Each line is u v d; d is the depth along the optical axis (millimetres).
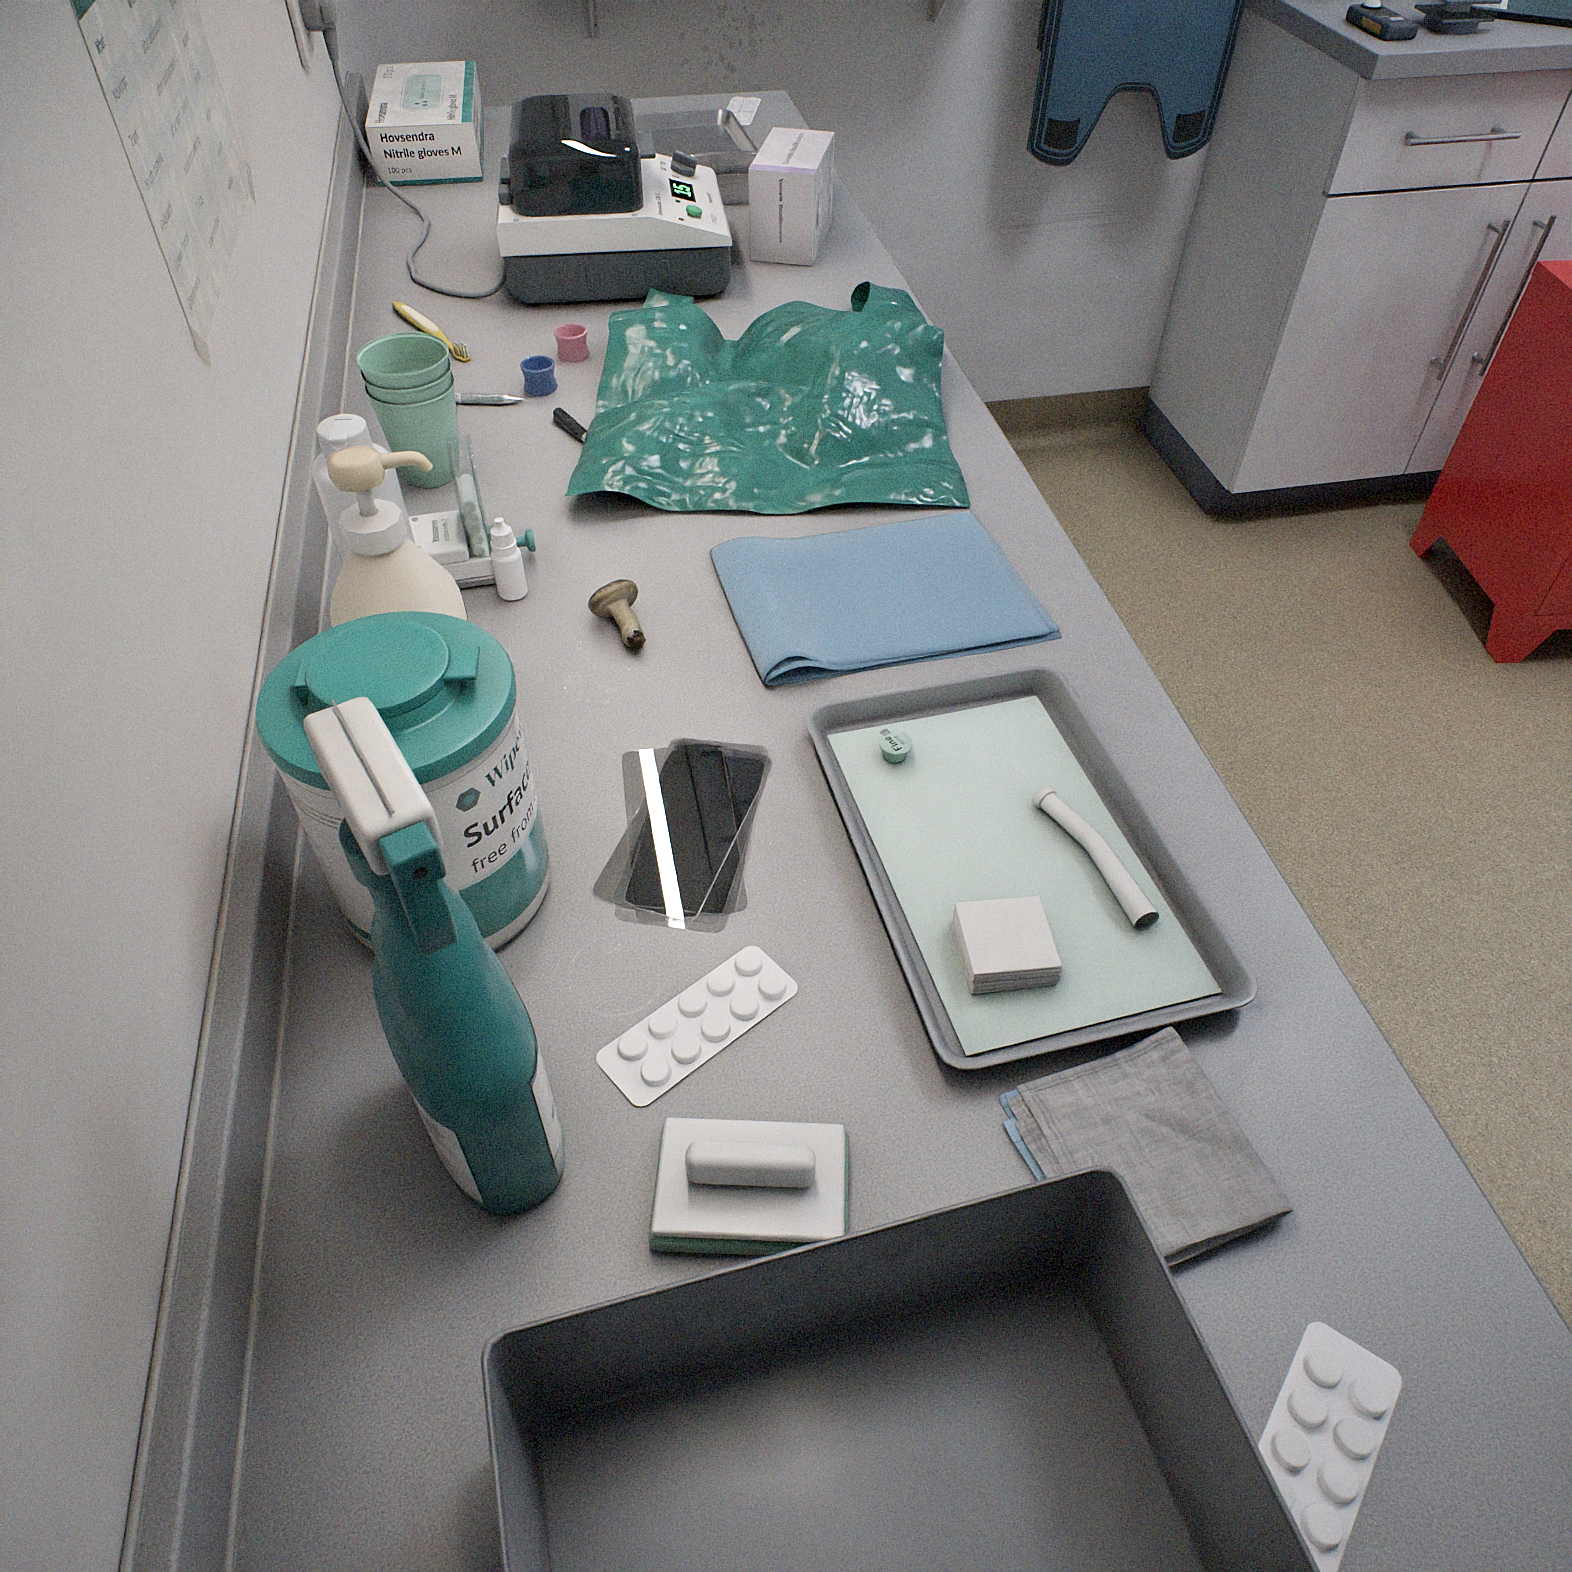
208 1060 563
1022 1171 582
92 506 537
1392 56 1862
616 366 1091
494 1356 439
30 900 430
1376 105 1935
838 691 822
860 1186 576
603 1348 472
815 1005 646
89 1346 425
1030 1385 513
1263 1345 527
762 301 1237
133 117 669
